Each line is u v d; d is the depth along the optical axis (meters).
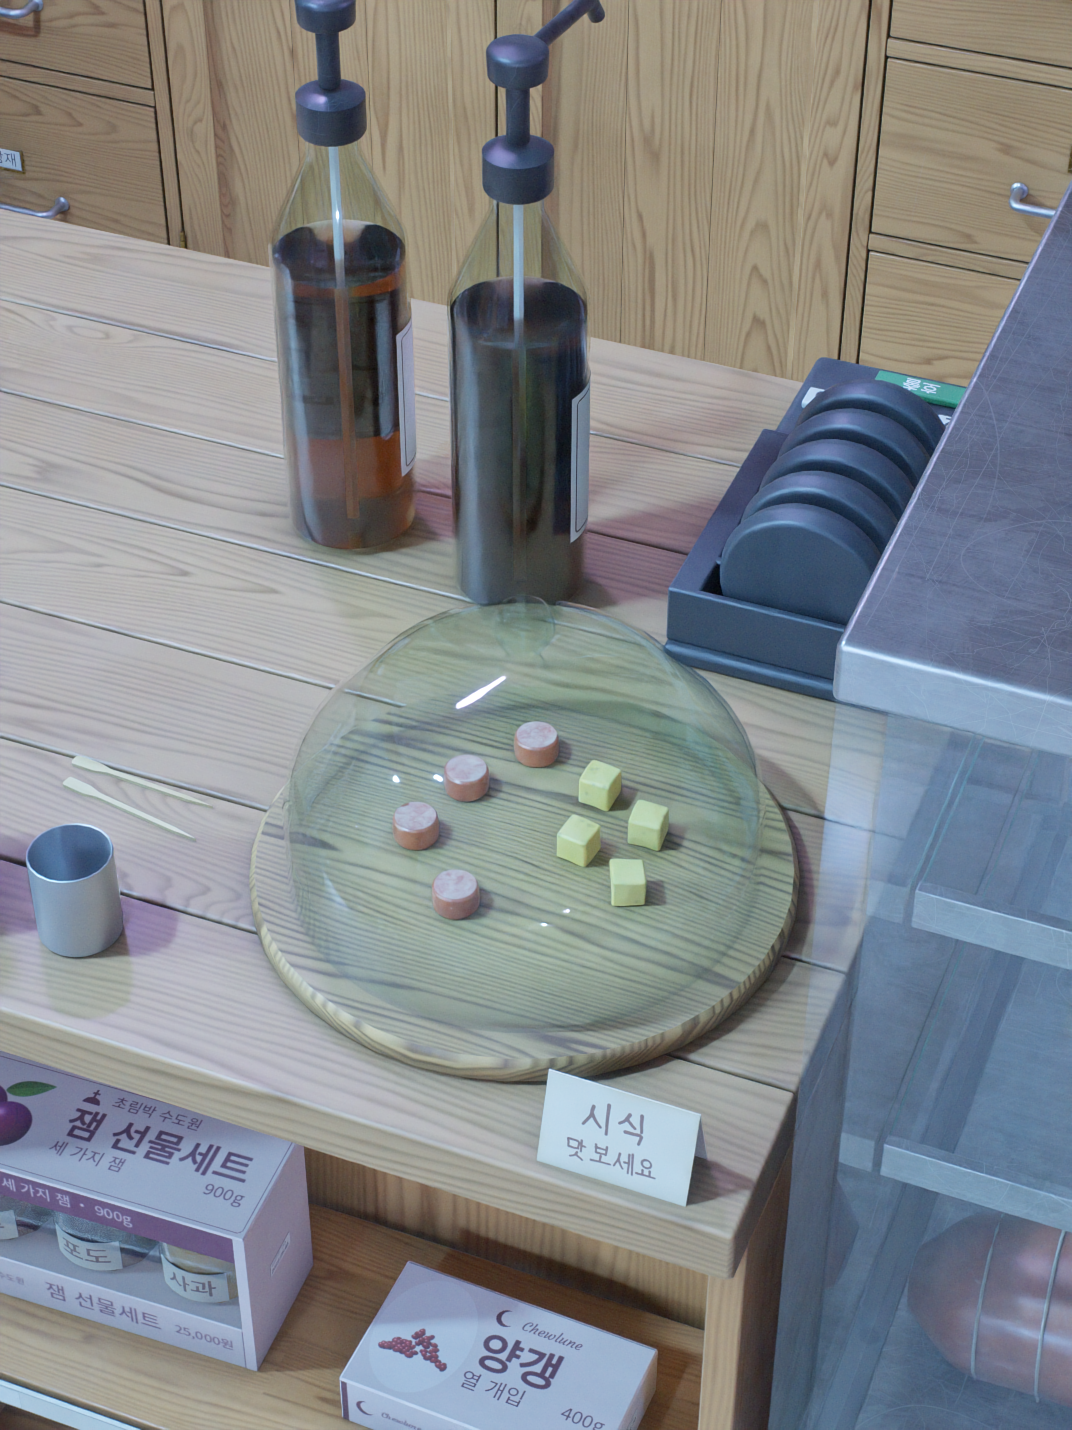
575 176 2.907
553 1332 1.611
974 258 2.774
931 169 2.730
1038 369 1.185
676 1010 1.334
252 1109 1.327
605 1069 1.318
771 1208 1.324
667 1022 1.327
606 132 2.859
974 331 2.826
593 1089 1.256
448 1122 1.299
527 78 1.394
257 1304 1.608
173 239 3.161
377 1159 1.313
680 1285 1.657
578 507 1.563
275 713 1.532
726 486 1.701
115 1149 1.609
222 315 1.856
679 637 1.559
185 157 3.081
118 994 1.364
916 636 1.042
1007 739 1.036
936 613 1.053
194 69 3.001
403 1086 1.317
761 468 1.630
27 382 1.792
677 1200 1.260
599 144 2.871
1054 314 1.219
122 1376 1.635
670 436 1.744
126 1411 1.616
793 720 1.527
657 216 2.899
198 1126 1.623
